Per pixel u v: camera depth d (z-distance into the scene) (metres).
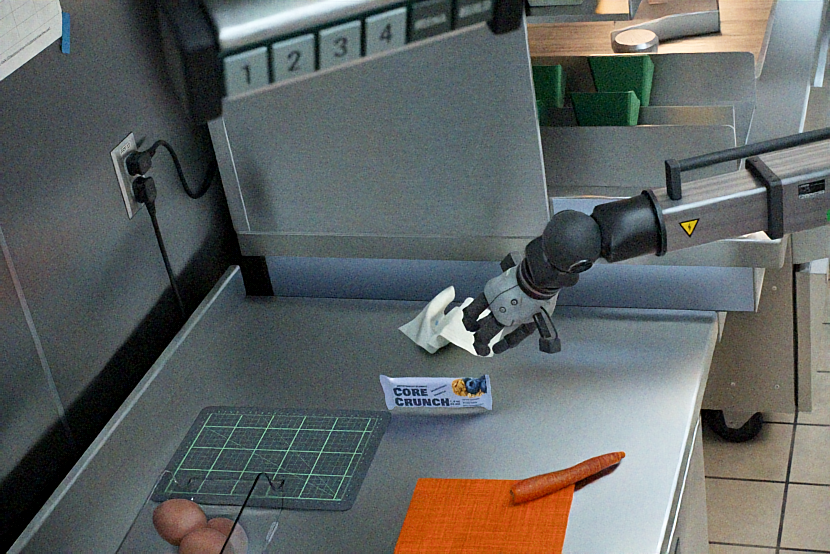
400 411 2.062
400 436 2.010
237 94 0.955
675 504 1.828
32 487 1.960
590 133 2.307
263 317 2.349
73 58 2.028
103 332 2.122
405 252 2.330
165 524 1.777
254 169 2.332
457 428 2.006
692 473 1.963
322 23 0.933
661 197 1.703
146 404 2.112
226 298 2.348
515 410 2.022
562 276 1.712
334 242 2.361
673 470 1.856
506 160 2.184
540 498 1.846
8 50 1.879
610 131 2.294
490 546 1.781
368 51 0.967
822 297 3.188
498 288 1.776
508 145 2.169
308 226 2.361
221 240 2.474
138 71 2.197
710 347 2.101
